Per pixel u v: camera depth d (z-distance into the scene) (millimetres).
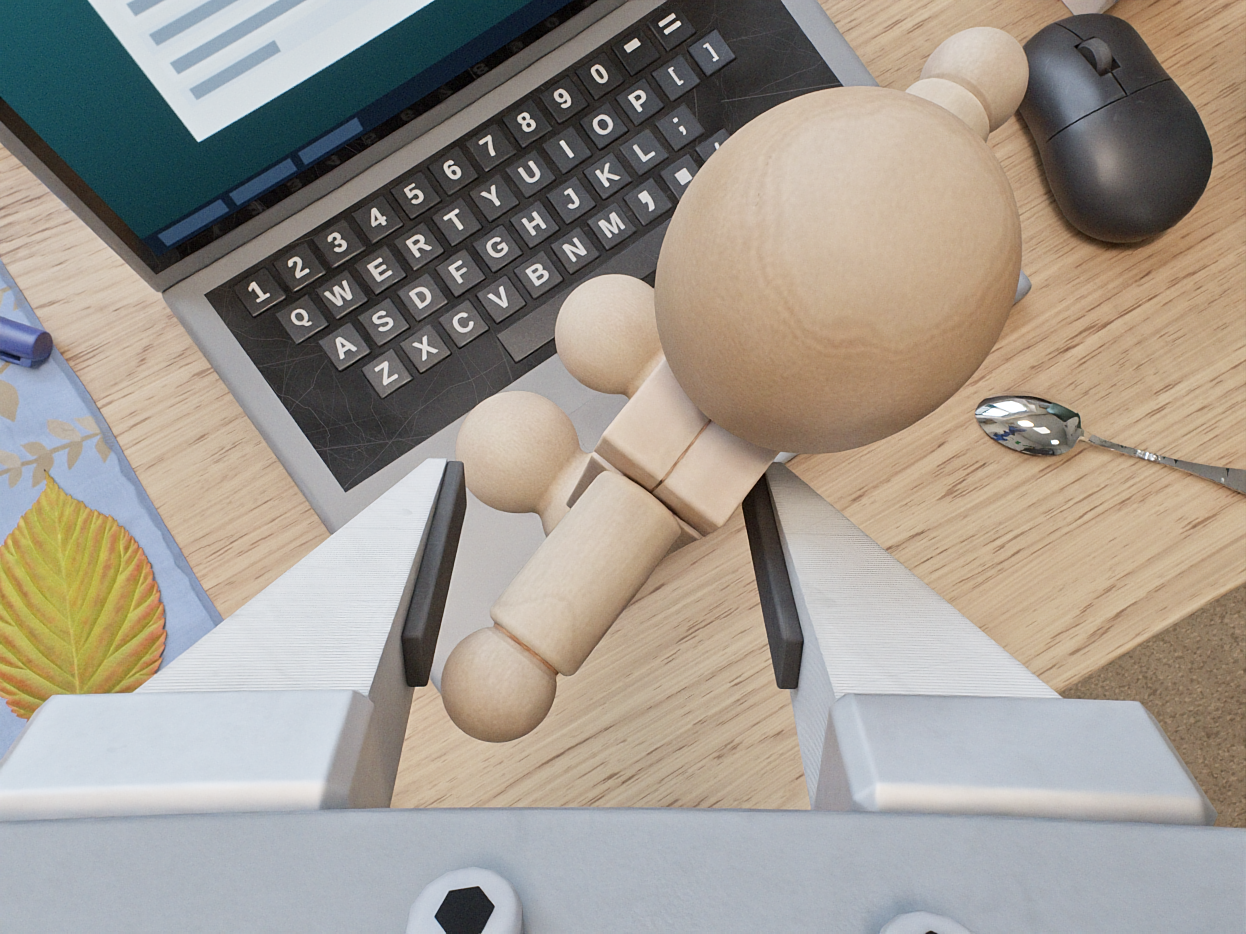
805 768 98
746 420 89
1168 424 496
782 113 82
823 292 76
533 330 472
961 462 489
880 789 74
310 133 449
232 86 414
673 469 104
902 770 75
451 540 115
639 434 104
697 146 489
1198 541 488
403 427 465
